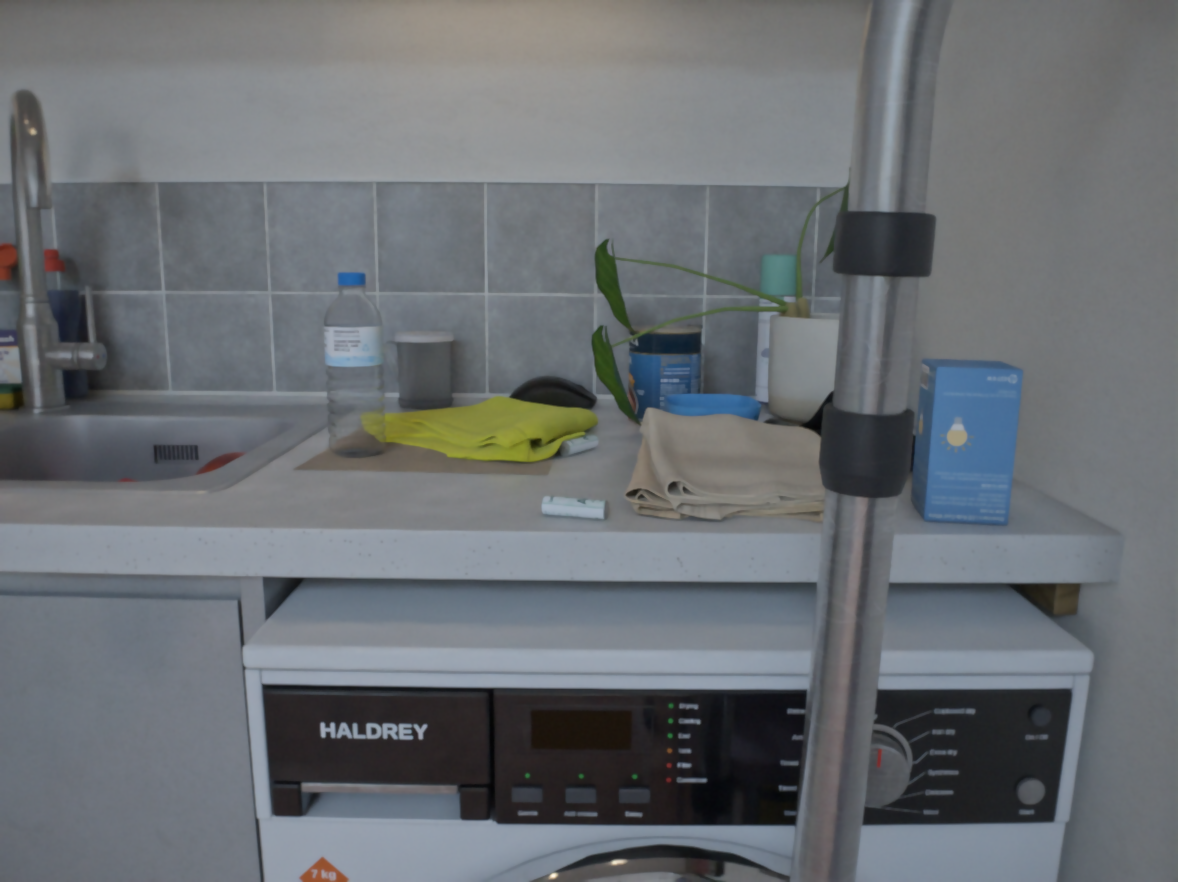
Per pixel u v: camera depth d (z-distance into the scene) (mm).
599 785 643
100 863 730
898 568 661
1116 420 672
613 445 964
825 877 434
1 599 685
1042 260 787
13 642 692
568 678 630
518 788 640
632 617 683
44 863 730
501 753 638
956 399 668
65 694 701
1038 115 793
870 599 403
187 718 704
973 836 659
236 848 727
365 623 665
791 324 1051
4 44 1207
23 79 1216
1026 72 814
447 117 1229
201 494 744
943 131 1014
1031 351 807
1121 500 664
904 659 624
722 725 634
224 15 1202
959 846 661
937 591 743
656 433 835
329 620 670
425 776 642
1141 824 628
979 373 662
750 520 688
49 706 703
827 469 398
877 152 364
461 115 1229
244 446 1111
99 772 714
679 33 1209
